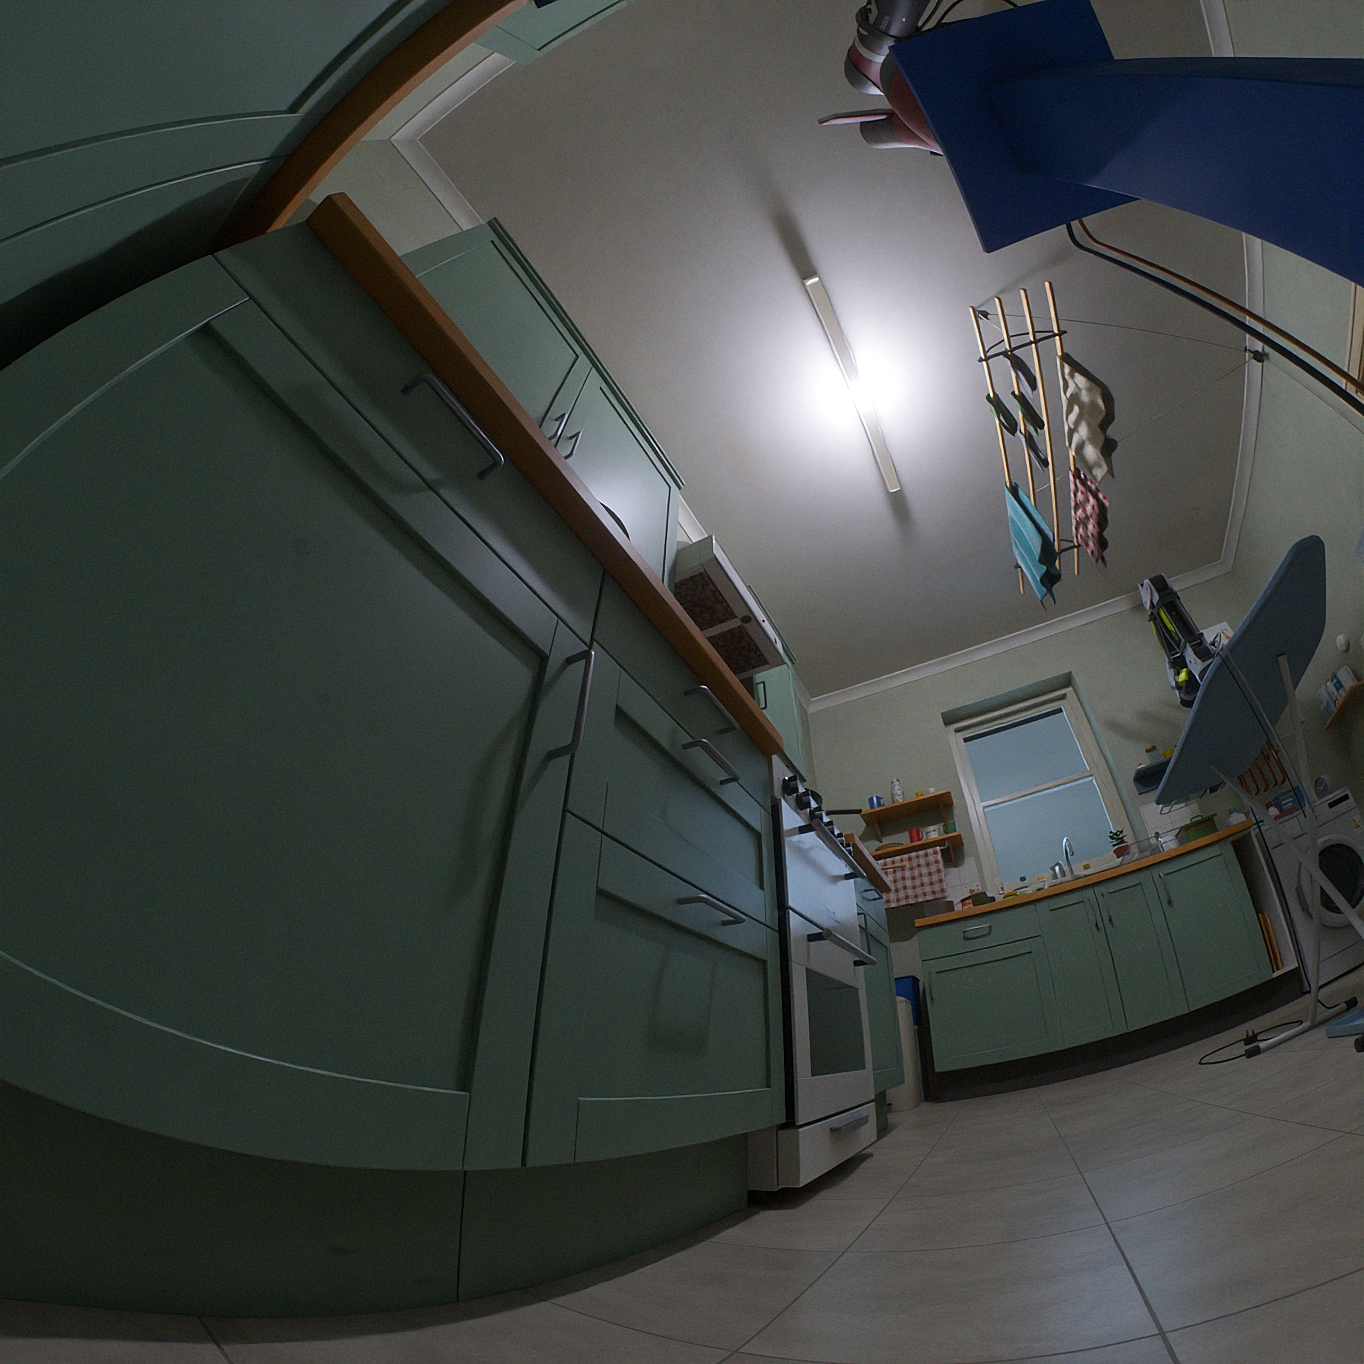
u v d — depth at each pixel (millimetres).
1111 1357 105
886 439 2599
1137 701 2939
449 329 532
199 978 212
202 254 371
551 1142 365
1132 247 1624
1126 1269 199
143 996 179
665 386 2444
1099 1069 1665
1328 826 1490
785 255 1943
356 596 402
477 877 427
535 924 455
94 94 86
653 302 2128
